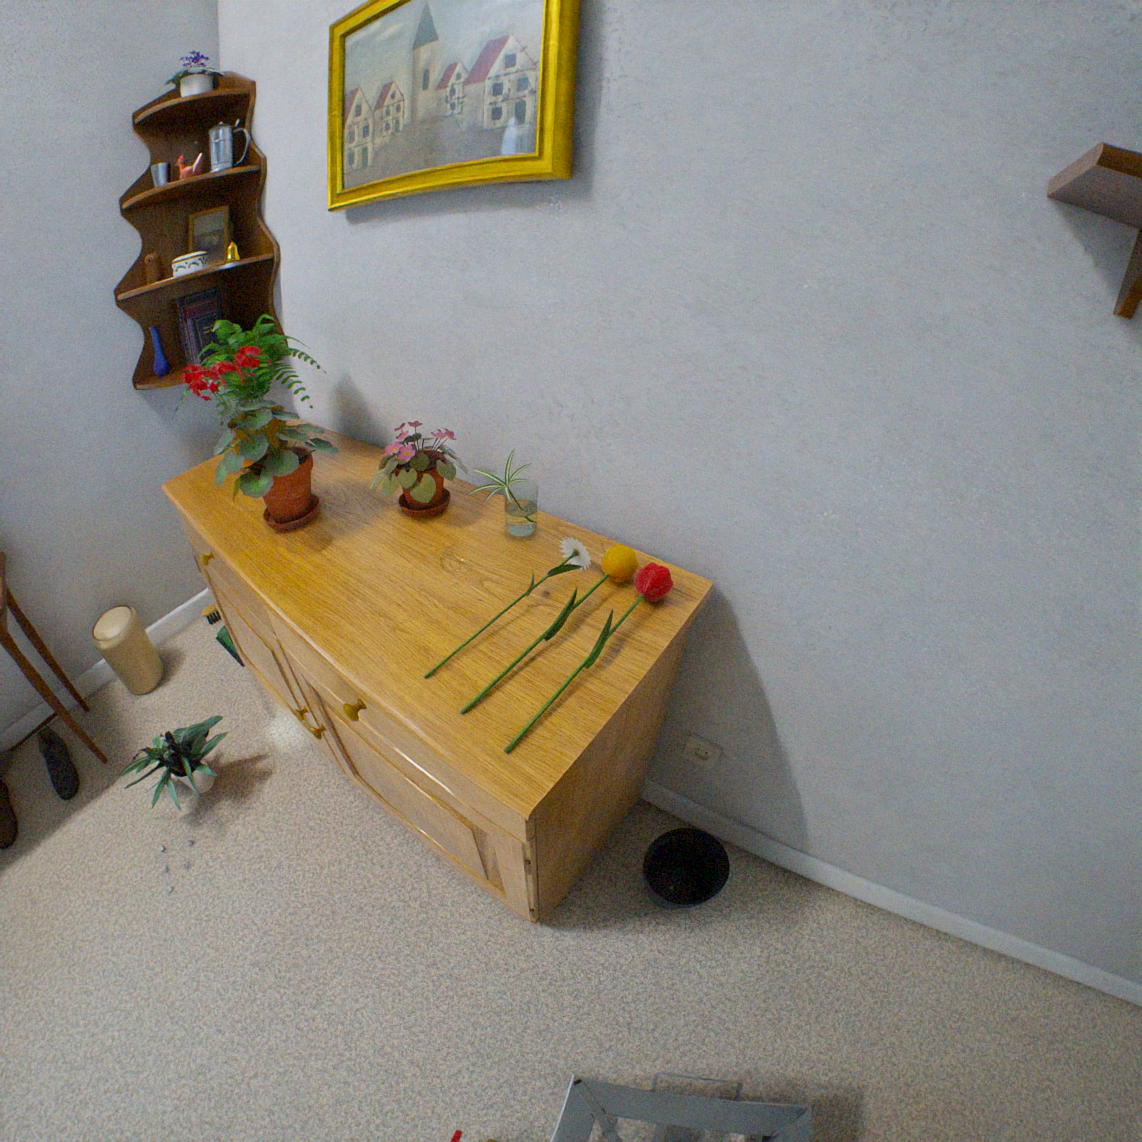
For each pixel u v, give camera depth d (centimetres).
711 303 59.9
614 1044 72.1
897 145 35.1
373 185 74.0
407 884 100.8
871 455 57.2
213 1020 61.9
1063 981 62.3
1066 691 49.6
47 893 69.9
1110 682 44.1
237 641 129.9
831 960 83.6
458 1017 75.4
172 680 139.5
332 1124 51.0
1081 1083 43.0
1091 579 42.5
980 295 38.8
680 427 72.3
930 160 33.9
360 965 81.9
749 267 54.4
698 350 64.6
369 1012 73.1
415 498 83.5
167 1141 39.2
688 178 51.6
